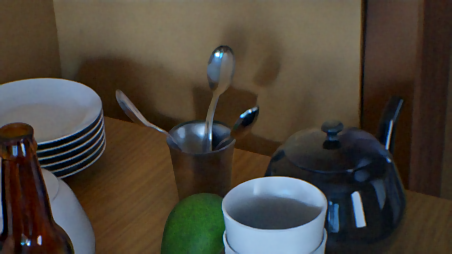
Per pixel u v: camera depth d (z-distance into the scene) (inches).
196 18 50.62
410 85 46.79
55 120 48.60
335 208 39.53
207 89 52.22
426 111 48.22
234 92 51.51
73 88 50.11
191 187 45.40
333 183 39.48
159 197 46.99
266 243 33.10
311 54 48.43
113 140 51.05
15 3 52.22
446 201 45.40
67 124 48.24
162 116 54.41
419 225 44.17
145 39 52.68
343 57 47.69
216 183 45.29
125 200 46.97
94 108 48.48
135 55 53.45
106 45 54.08
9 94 50.30
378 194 39.82
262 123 51.54
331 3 46.75
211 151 46.27
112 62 54.39
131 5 52.15
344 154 39.91
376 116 48.34
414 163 48.66
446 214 44.66
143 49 53.03
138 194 47.28
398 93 47.26
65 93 50.09
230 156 45.12
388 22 45.92
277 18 48.44
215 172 44.95
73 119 48.50
